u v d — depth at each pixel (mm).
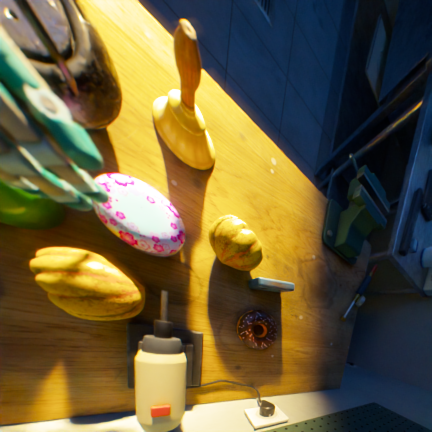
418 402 821
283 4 857
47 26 148
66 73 144
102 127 197
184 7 661
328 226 489
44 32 126
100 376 275
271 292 440
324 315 589
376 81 1145
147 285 286
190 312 337
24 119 105
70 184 137
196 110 237
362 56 1043
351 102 1077
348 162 1009
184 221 296
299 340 544
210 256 335
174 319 322
